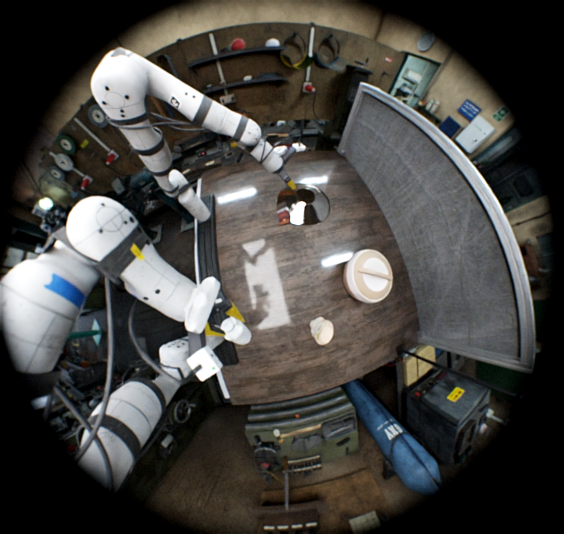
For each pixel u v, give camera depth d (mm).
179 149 836
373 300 469
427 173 338
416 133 290
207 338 414
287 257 673
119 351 1332
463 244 272
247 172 830
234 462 442
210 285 186
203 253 654
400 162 449
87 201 50
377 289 465
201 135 799
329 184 779
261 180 802
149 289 124
